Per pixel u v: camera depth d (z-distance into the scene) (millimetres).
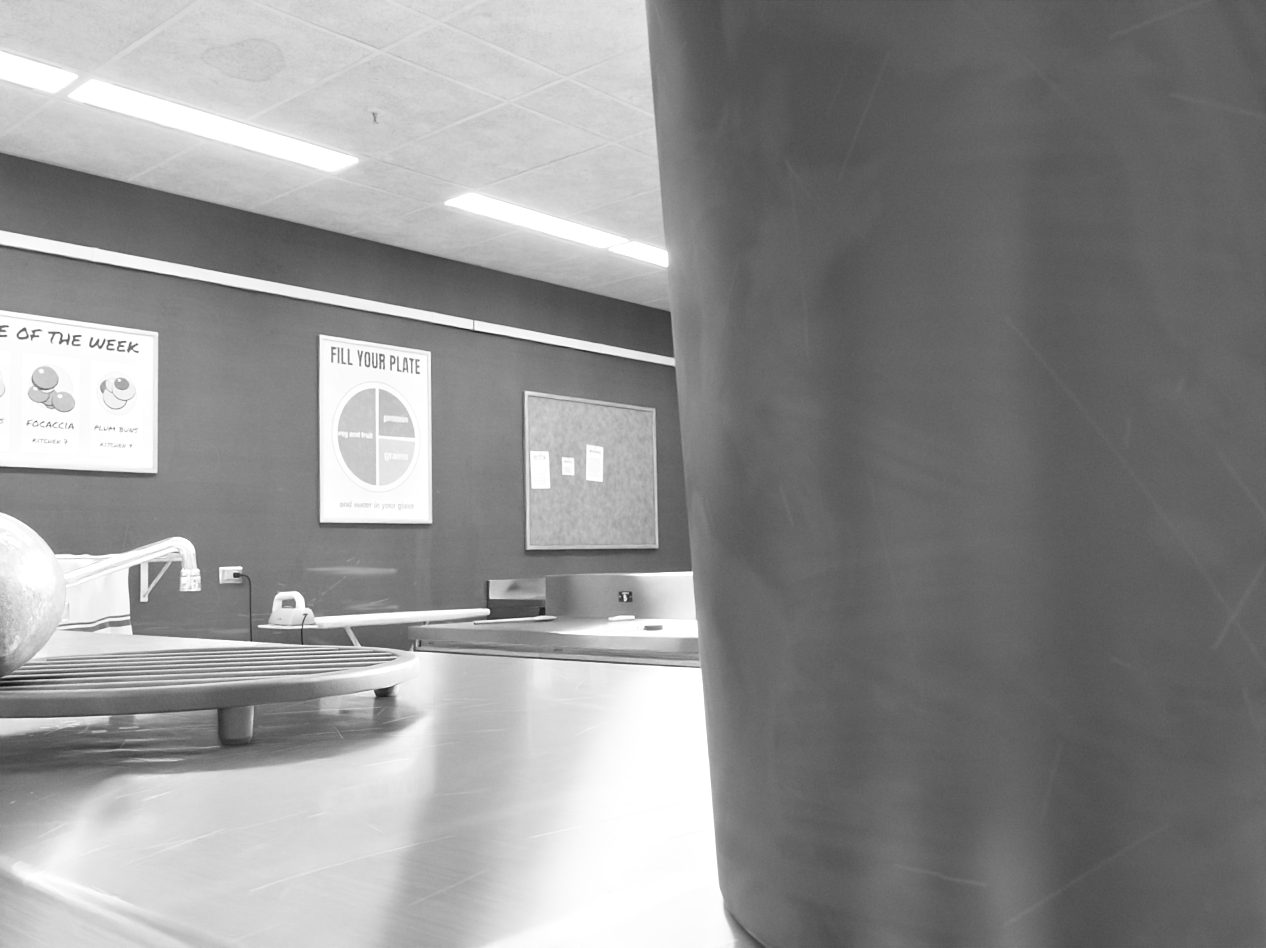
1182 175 113
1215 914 113
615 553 7252
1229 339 112
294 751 329
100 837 228
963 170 123
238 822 239
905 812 129
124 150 4599
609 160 4833
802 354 139
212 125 4377
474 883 190
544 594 6724
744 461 150
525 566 6653
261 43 3685
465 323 6371
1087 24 116
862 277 131
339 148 4624
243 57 3783
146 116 4276
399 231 5800
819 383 137
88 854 215
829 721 138
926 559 127
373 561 5847
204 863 206
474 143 4604
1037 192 119
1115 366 115
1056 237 118
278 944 161
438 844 217
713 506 160
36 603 354
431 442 6175
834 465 135
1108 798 116
